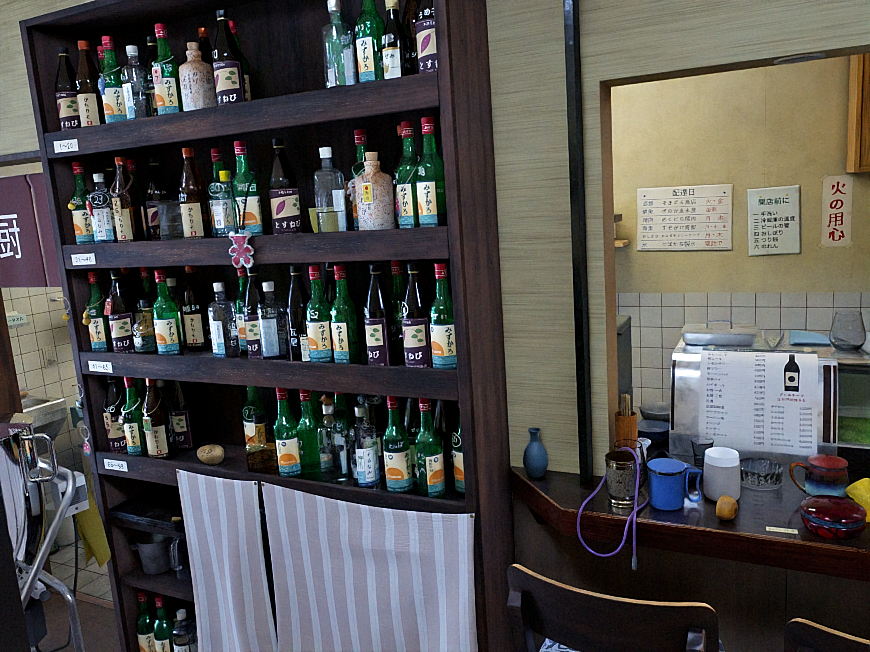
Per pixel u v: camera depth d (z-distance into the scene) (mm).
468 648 1851
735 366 1931
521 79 1781
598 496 1759
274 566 2123
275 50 2076
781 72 2954
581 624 1360
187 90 1990
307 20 2010
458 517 1801
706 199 3172
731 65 1599
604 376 1831
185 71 1979
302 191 2128
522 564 2028
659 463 1682
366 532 1944
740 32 1549
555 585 1370
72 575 3450
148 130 2025
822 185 2965
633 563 1635
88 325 2343
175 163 2330
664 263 3307
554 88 1749
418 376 1779
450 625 1867
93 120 2165
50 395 3989
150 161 2269
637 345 3435
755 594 1750
